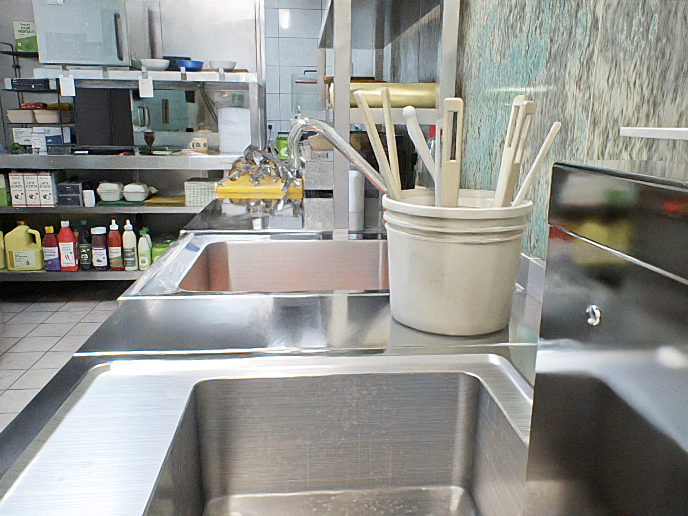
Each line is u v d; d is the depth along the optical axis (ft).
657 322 0.637
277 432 2.251
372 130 2.469
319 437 2.270
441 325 2.499
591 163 0.817
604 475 0.752
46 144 11.763
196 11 12.126
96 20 10.227
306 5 17.116
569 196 0.824
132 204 10.845
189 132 12.710
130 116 15.890
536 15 3.241
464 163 4.653
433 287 2.461
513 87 3.587
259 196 6.796
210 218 5.320
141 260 11.021
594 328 0.771
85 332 10.028
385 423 2.280
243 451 2.257
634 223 0.667
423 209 2.369
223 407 2.210
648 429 0.656
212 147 12.749
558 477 0.885
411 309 2.560
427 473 2.342
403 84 4.959
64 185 10.647
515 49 3.552
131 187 10.891
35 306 11.353
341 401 2.244
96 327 10.265
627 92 2.355
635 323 0.678
